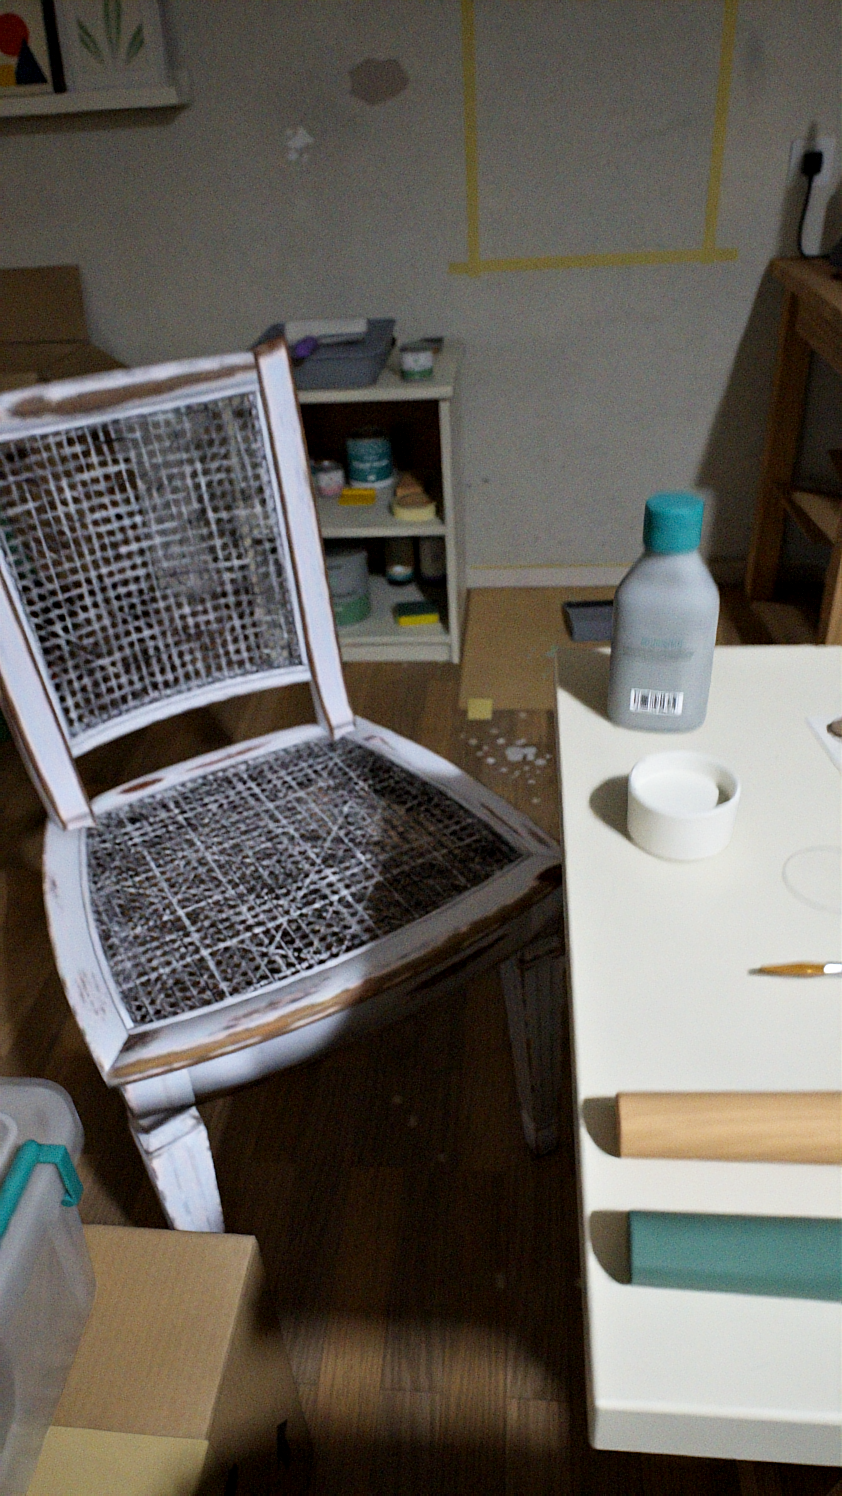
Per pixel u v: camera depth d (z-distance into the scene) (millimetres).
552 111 2028
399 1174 1228
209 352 2353
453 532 2111
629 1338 342
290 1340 1073
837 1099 385
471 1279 1116
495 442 2415
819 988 465
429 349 1949
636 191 2094
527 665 2260
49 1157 610
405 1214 1184
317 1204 1201
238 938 946
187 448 2489
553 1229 1158
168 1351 703
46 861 1077
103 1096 1349
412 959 895
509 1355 1047
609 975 479
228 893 1008
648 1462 960
